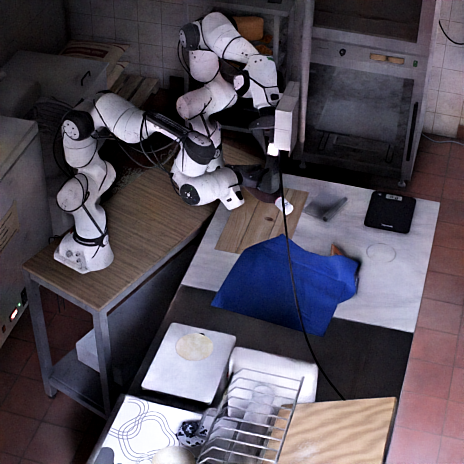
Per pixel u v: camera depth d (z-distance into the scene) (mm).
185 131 2857
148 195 3820
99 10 5628
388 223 3483
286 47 5377
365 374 2949
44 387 3950
